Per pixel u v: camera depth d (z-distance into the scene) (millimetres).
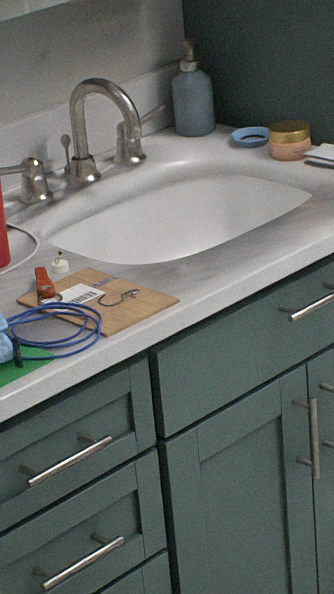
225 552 2124
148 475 1954
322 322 2140
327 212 2141
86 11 2394
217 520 2093
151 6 2491
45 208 2253
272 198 2373
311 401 2106
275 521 2190
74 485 1861
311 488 2221
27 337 1848
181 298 1915
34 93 2359
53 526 1852
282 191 2355
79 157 2333
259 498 2149
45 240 2135
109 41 2444
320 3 2313
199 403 1992
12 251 2108
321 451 2216
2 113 2324
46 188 2282
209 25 2507
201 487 2050
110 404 1881
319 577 2294
